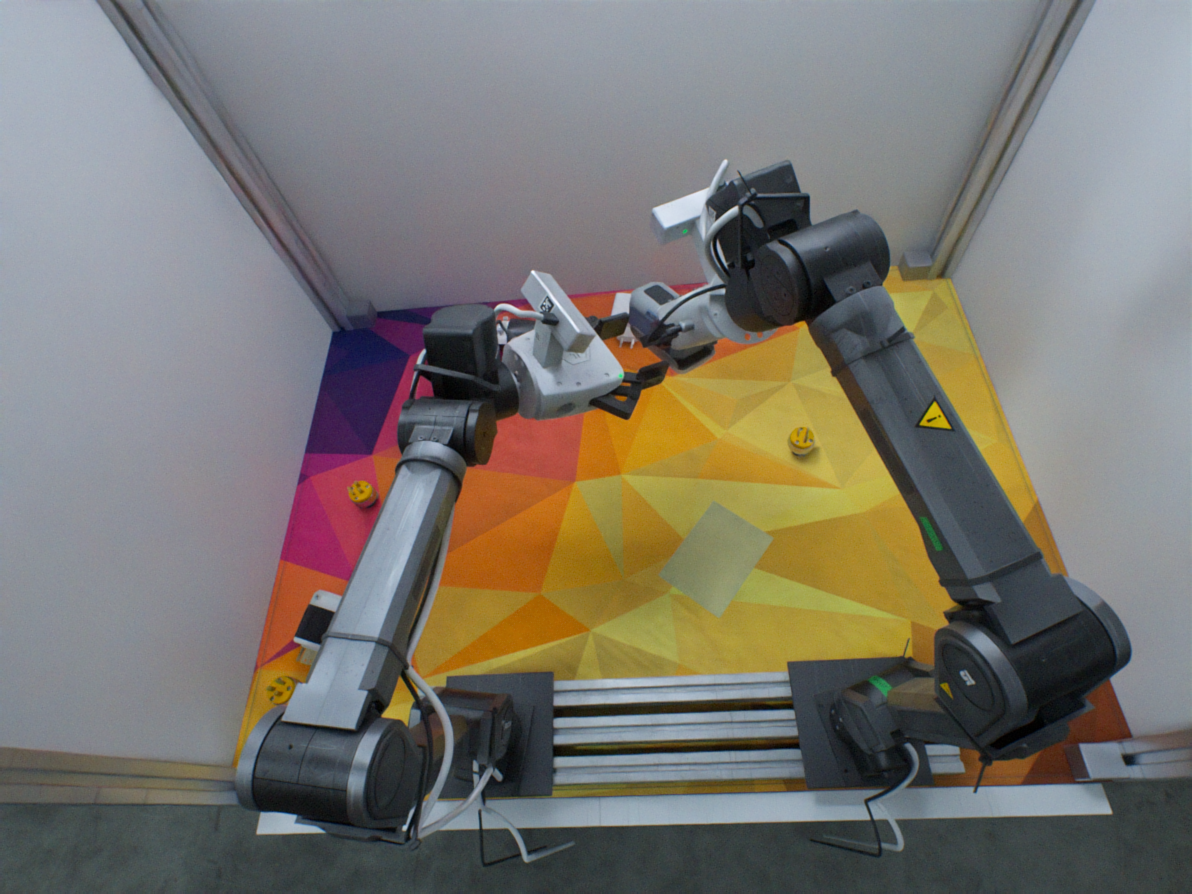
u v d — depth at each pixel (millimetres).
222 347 867
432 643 880
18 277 588
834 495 925
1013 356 927
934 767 722
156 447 738
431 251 1070
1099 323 749
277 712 407
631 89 836
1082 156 758
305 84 821
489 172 940
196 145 843
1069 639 366
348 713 395
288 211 983
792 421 992
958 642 383
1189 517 643
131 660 683
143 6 712
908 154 930
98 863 1525
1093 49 728
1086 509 794
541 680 806
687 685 792
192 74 792
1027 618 367
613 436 1011
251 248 949
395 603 446
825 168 947
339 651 423
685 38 782
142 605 703
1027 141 860
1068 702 425
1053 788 729
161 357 756
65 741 602
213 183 872
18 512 573
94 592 644
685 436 998
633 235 1049
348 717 394
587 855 1432
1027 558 374
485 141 896
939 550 397
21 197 596
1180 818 1356
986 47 800
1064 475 832
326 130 877
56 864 1533
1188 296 626
